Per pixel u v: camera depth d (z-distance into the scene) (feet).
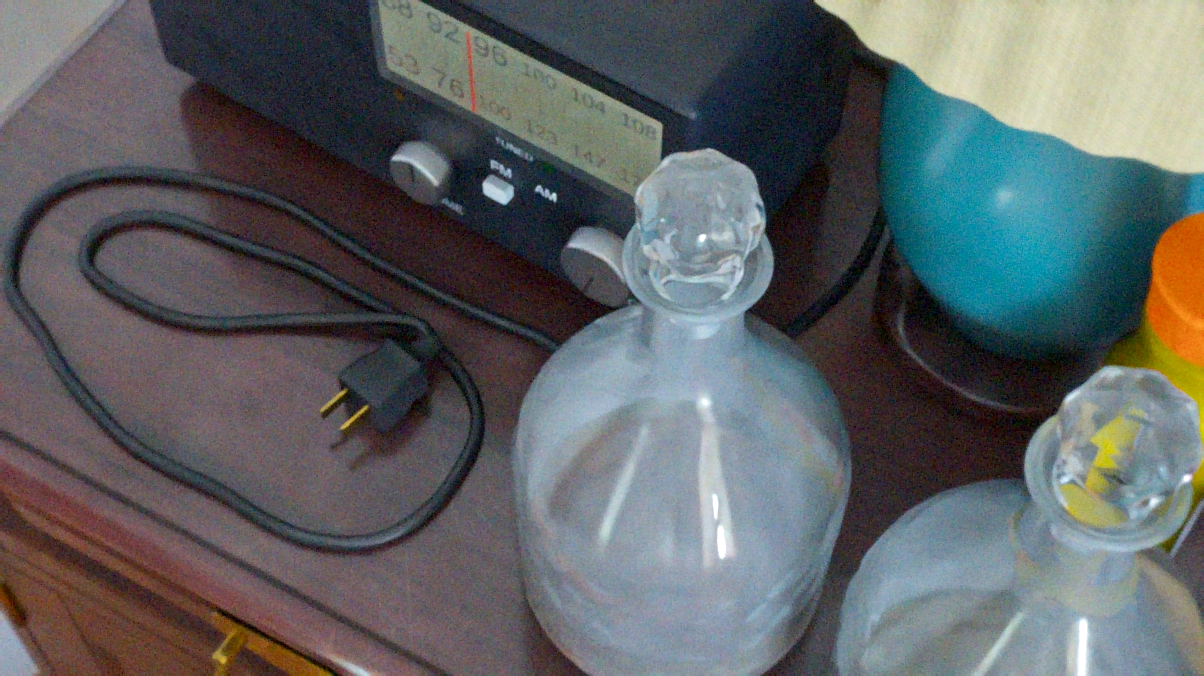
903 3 1.649
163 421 2.529
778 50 2.301
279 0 2.503
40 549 2.964
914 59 1.672
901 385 2.572
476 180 2.548
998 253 2.166
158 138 2.820
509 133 2.407
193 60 2.782
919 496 2.471
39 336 2.587
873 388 2.569
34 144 2.810
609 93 2.209
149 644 3.063
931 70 1.660
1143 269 2.136
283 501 2.458
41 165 2.787
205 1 2.626
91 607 3.068
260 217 2.734
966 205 2.158
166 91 2.875
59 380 2.566
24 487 2.505
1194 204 2.101
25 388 2.558
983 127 2.123
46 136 2.820
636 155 2.272
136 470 2.484
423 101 2.476
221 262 2.685
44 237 2.709
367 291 2.658
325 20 2.471
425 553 2.415
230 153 2.804
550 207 2.484
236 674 2.915
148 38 2.939
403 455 2.501
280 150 2.808
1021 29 1.589
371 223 2.729
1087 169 2.077
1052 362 2.518
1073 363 2.517
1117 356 2.111
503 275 2.676
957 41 1.626
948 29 1.627
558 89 2.266
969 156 2.139
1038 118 1.629
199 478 2.455
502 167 2.481
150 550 2.445
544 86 2.279
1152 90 1.575
